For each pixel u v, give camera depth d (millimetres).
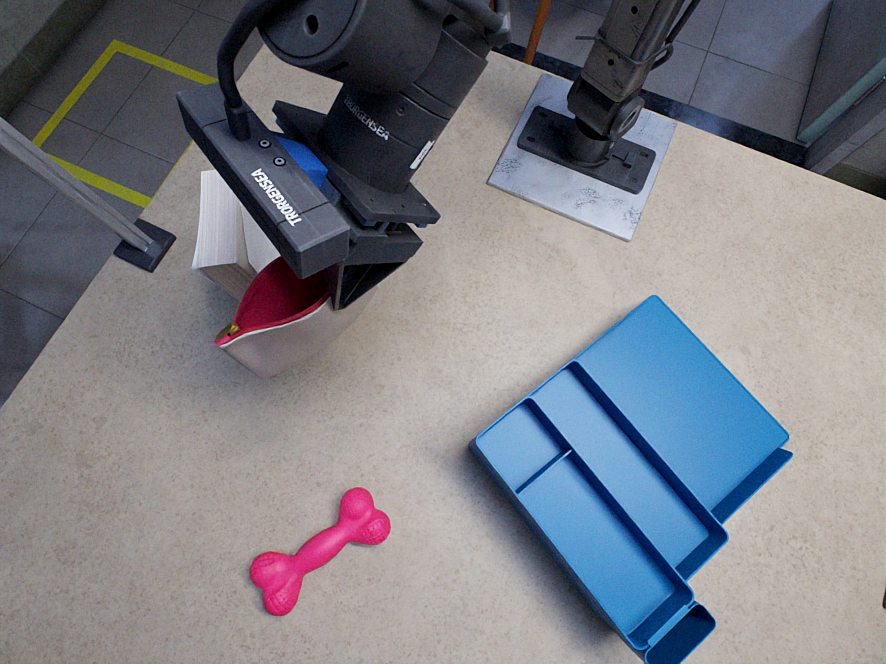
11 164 1608
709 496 573
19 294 1478
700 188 696
